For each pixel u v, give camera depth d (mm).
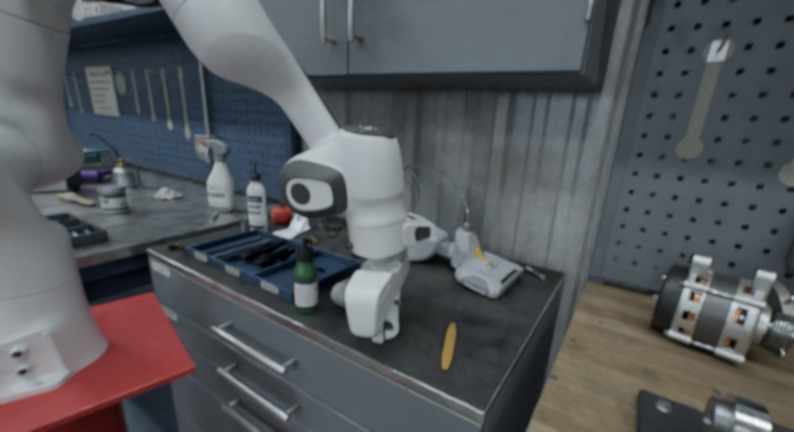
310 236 1054
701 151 677
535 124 869
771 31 598
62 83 510
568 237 894
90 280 892
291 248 864
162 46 1588
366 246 515
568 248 900
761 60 611
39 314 539
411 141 1050
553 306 816
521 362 603
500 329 633
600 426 438
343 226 1141
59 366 556
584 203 856
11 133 486
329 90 1196
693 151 684
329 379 611
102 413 628
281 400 714
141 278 1023
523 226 942
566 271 915
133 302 786
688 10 644
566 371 533
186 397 989
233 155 1485
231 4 434
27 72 459
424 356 552
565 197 870
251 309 699
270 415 753
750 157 644
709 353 595
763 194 646
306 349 627
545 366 948
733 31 621
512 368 544
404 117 1068
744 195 660
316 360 618
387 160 474
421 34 643
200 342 858
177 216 1178
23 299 524
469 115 953
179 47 1520
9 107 497
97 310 750
